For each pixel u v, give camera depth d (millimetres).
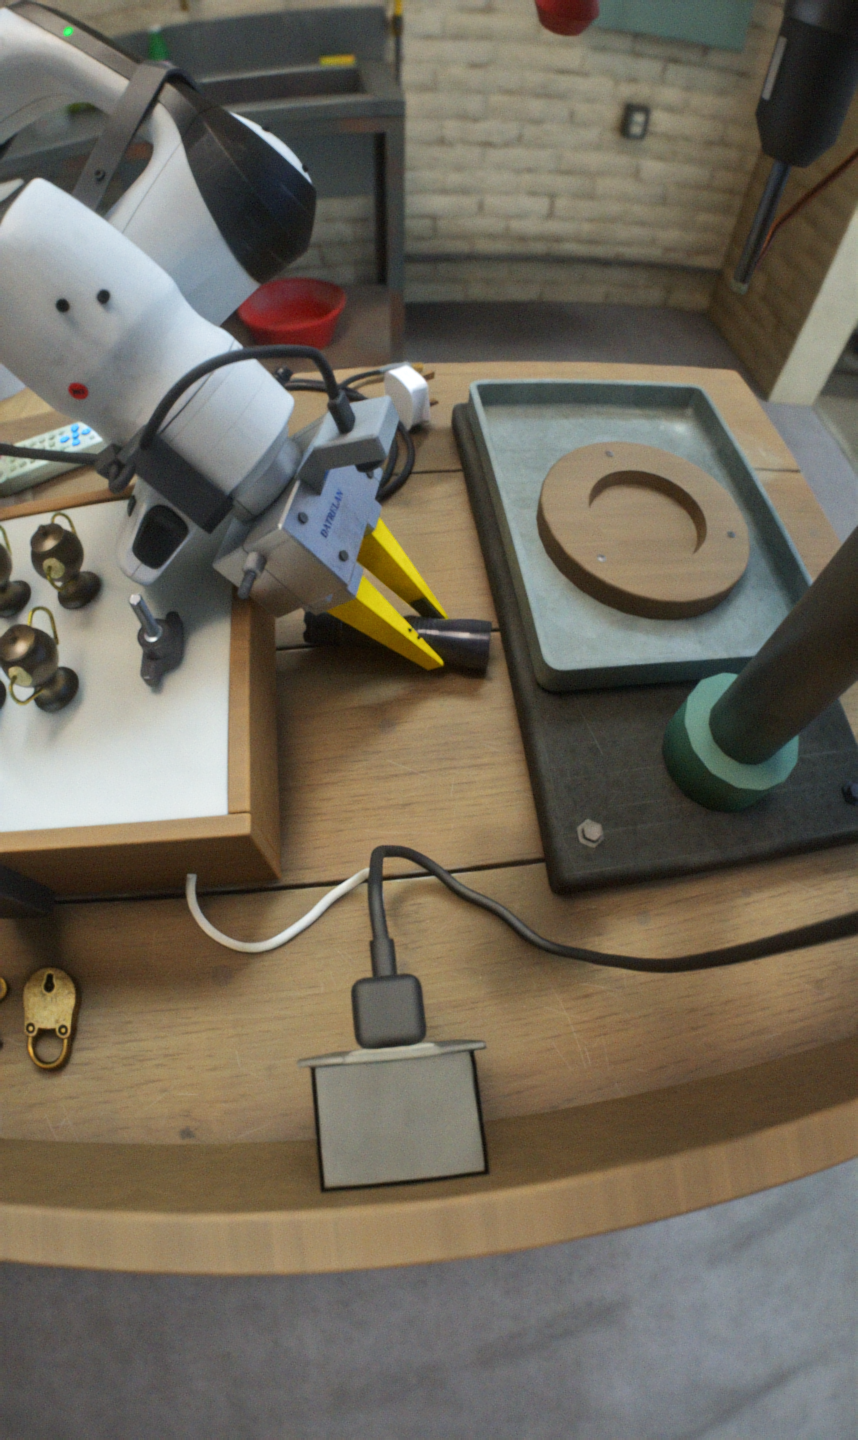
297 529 322
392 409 310
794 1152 183
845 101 184
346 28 1265
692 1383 823
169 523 308
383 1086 221
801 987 364
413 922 387
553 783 395
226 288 314
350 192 1363
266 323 1891
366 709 450
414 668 465
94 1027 355
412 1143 212
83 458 281
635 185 1780
